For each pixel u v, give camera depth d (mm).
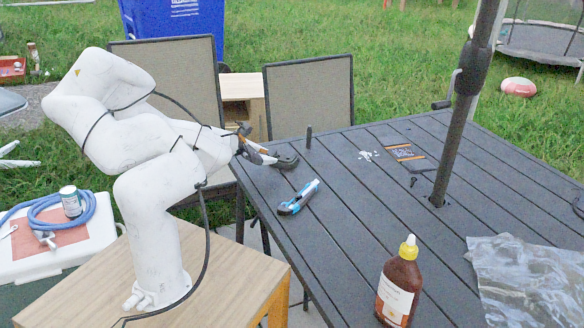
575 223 1228
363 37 5136
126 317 877
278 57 4252
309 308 1831
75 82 900
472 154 1533
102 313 903
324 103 2007
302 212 1220
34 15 5328
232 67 4031
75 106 835
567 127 3214
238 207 1544
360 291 987
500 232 1181
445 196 1312
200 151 1129
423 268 1056
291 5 6309
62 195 1607
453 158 1197
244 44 4703
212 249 1074
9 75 3650
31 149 2725
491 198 1314
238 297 952
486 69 1054
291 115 1947
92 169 2562
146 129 854
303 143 1552
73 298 933
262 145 1526
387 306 876
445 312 948
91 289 955
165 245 849
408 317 861
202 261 1039
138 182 772
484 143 1605
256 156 1261
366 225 1184
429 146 1570
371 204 1264
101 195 1806
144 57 1850
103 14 5437
